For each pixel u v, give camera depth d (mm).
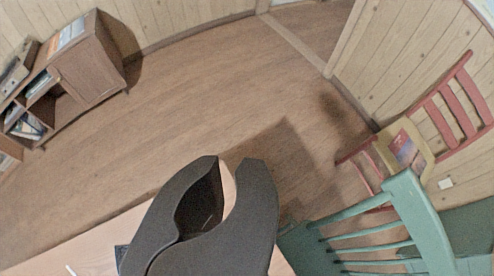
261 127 1332
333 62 1374
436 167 850
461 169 648
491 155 409
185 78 1511
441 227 210
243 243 77
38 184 1052
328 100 1448
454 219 631
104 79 1129
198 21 1671
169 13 1432
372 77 1122
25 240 790
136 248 72
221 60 1601
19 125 882
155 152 1237
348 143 1291
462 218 560
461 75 480
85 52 877
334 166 1217
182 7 1448
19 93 719
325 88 1499
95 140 1260
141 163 1200
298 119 1365
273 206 95
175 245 75
